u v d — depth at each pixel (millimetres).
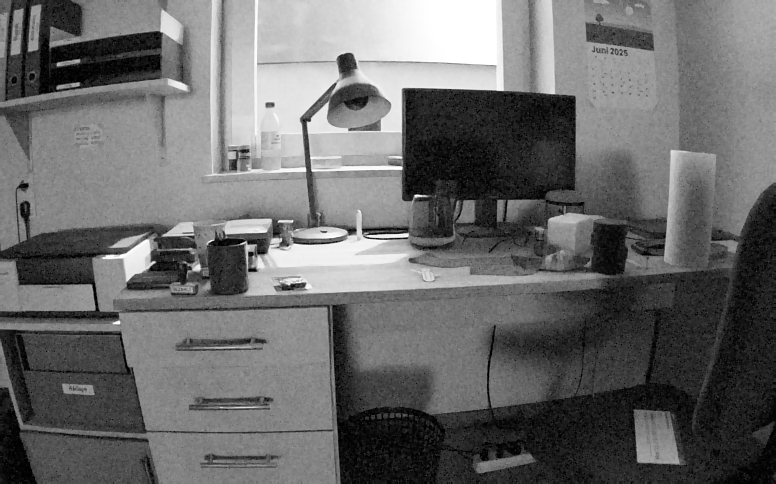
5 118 1446
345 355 1782
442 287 1053
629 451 892
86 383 1250
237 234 1328
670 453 859
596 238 1125
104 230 1450
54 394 1244
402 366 1818
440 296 1055
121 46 1363
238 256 999
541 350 1881
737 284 546
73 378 1242
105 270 1180
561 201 1483
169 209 1602
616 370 1954
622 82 1709
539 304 1708
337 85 1205
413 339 1802
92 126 1506
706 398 599
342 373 1794
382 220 1702
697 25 1563
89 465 1245
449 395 1868
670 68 1723
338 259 1286
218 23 1615
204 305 996
